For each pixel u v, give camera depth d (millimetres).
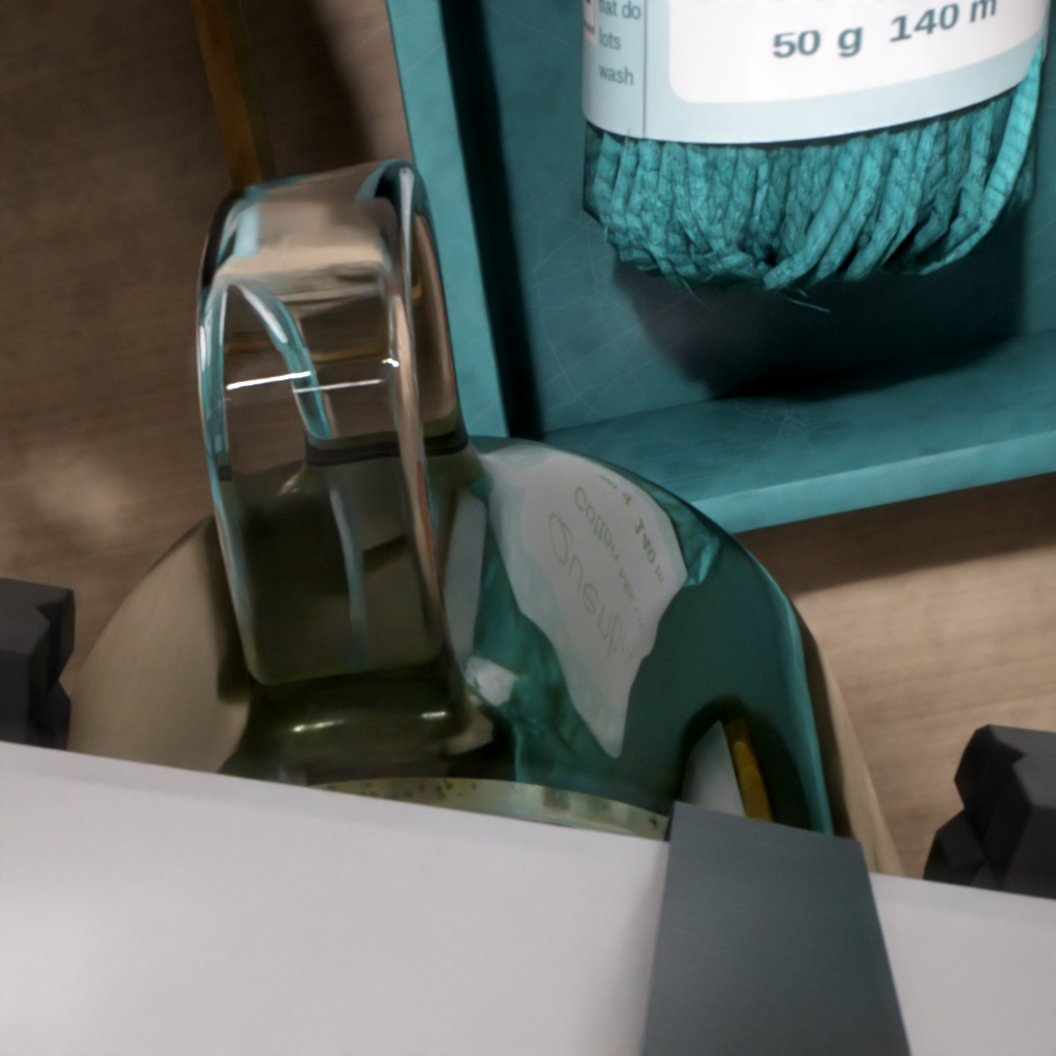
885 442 327
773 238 280
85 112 337
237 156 302
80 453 375
